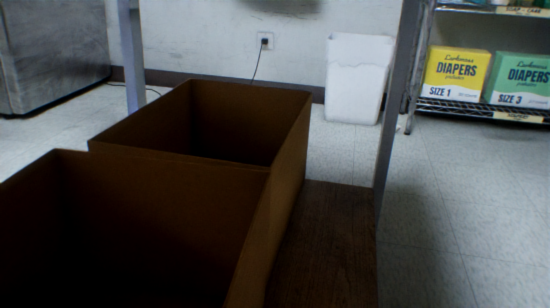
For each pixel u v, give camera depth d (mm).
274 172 653
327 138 1875
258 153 1097
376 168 1042
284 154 722
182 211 644
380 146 1016
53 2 1922
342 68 1945
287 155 757
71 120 1909
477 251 1184
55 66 1989
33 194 592
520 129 2116
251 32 2233
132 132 815
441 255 1159
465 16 2009
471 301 1005
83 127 1843
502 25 1995
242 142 1094
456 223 1307
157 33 2333
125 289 705
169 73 2413
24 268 590
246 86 1030
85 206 666
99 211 666
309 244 852
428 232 1255
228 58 2315
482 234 1261
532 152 1854
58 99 2158
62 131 1792
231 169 602
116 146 676
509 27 1993
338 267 792
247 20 2211
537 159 1788
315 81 2275
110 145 677
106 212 665
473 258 1154
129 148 671
